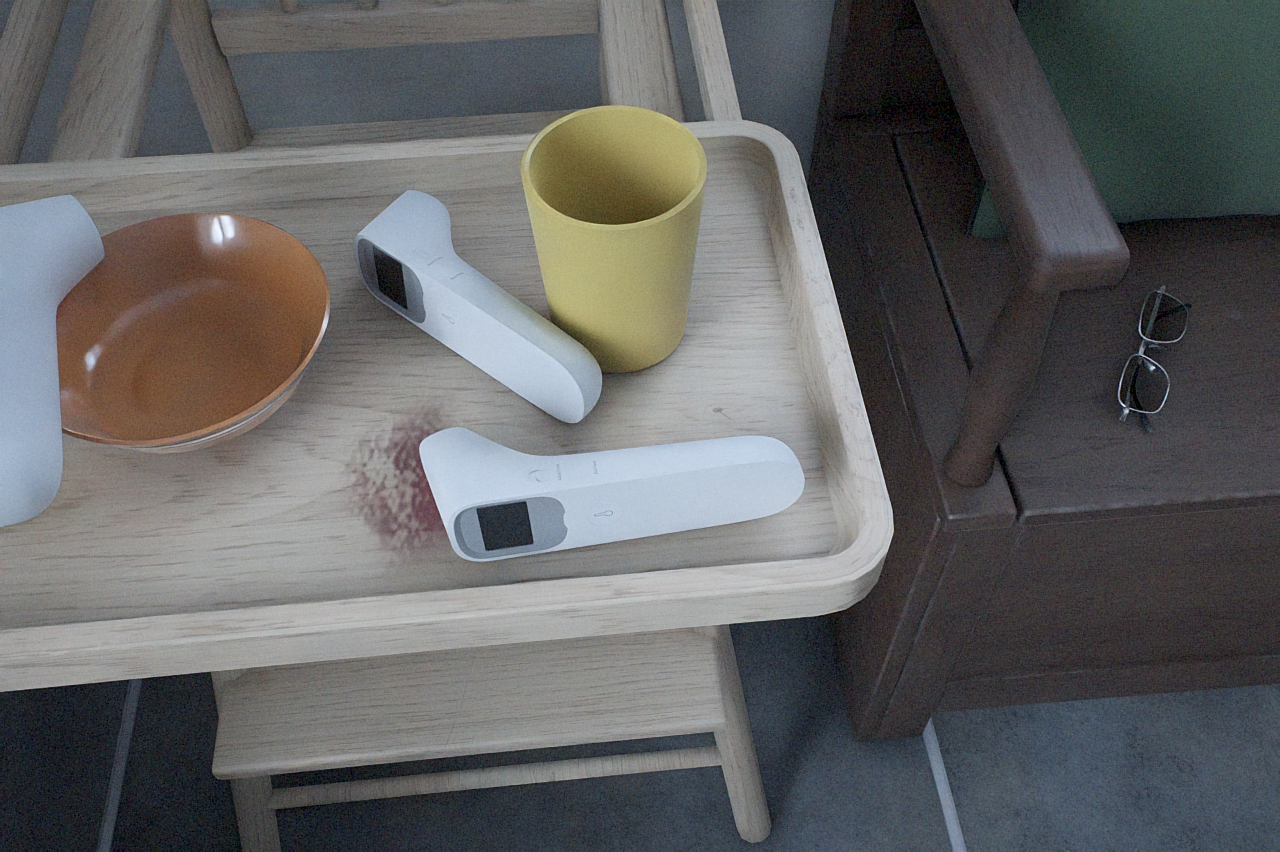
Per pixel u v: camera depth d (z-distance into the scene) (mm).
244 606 436
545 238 446
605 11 685
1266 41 863
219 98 844
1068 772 1159
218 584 442
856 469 449
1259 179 927
